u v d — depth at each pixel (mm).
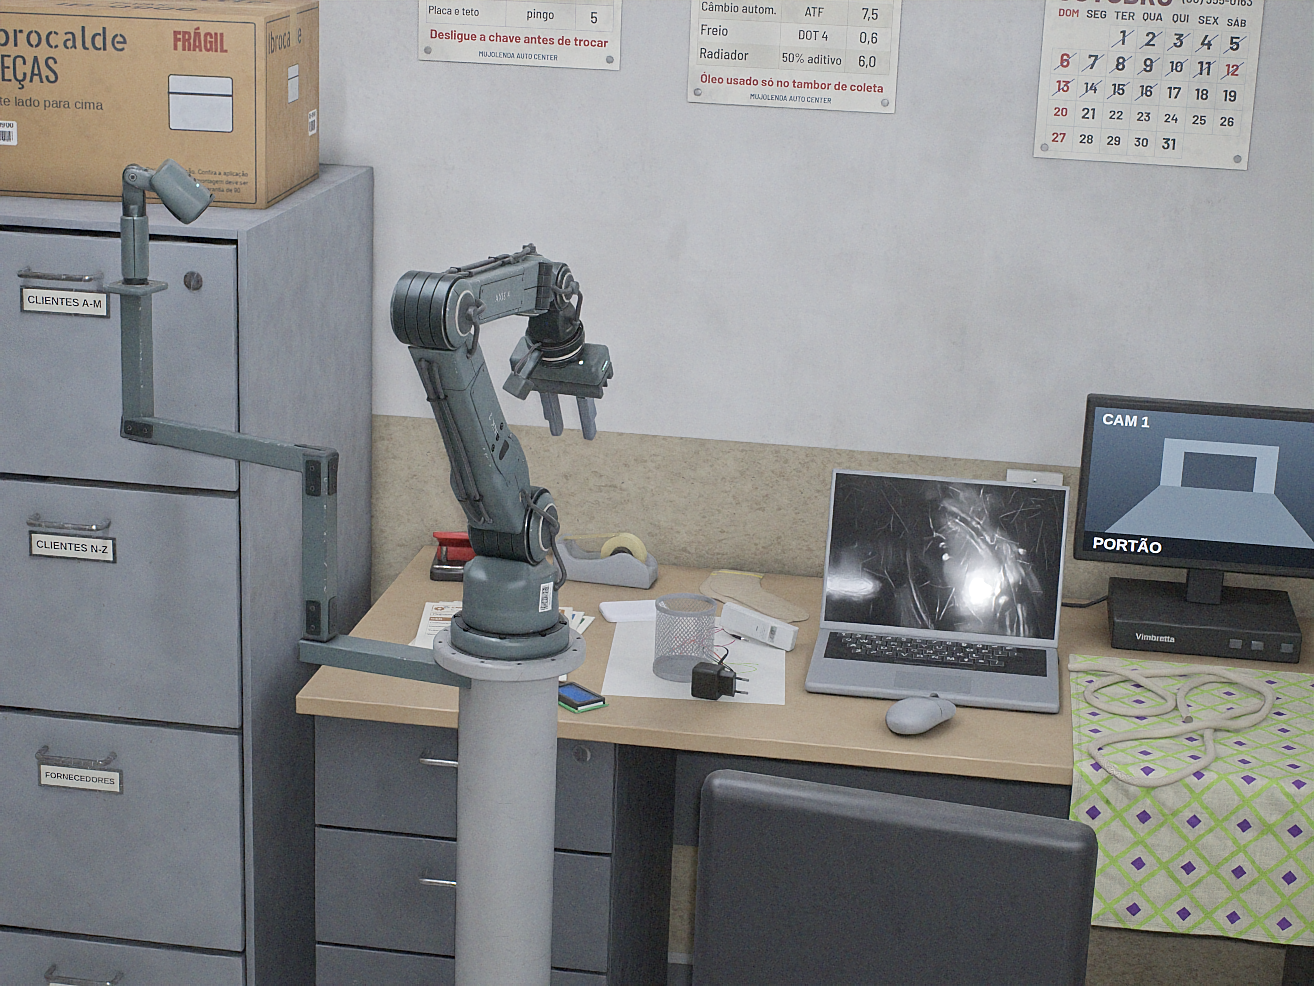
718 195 3444
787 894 2371
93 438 3028
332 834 3103
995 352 3444
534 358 2733
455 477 2569
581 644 2740
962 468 3496
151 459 3023
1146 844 2884
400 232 3531
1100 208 3365
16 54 3072
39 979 3257
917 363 3466
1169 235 3361
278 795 3270
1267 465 3281
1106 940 3662
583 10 3399
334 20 3460
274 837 3266
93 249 2959
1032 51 3321
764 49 3375
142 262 2796
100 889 3204
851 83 3369
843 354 3479
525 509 2657
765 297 3474
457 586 3461
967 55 3336
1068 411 3451
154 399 3001
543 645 2689
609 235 3484
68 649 3114
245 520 3043
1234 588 3445
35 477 3496
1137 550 3342
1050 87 3328
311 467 2718
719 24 3375
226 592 3057
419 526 3651
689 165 3438
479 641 2681
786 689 3101
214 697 3100
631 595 3451
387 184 3514
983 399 3465
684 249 3473
